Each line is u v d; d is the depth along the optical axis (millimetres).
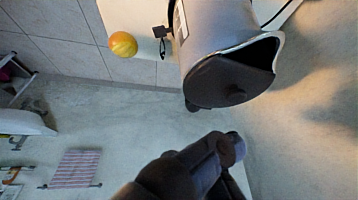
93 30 1113
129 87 1723
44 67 1487
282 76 302
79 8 964
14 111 1008
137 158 1292
